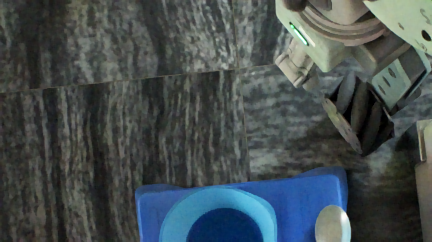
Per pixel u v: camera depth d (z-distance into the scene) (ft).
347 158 4.357
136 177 4.357
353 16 1.502
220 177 4.354
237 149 4.365
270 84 4.391
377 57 1.812
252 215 3.525
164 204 3.622
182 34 4.414
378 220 4.331
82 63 4.406
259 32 4.412
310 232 3.605
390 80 3.702
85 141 4.373
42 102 4.391
